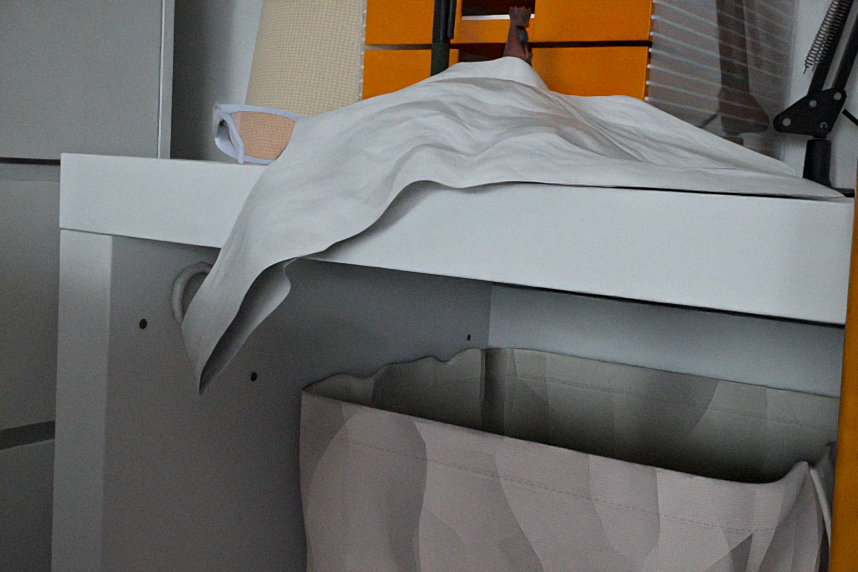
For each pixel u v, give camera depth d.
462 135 0.563
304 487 0.796
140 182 0.682
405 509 0.736
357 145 0.591
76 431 0.730
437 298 1.031
